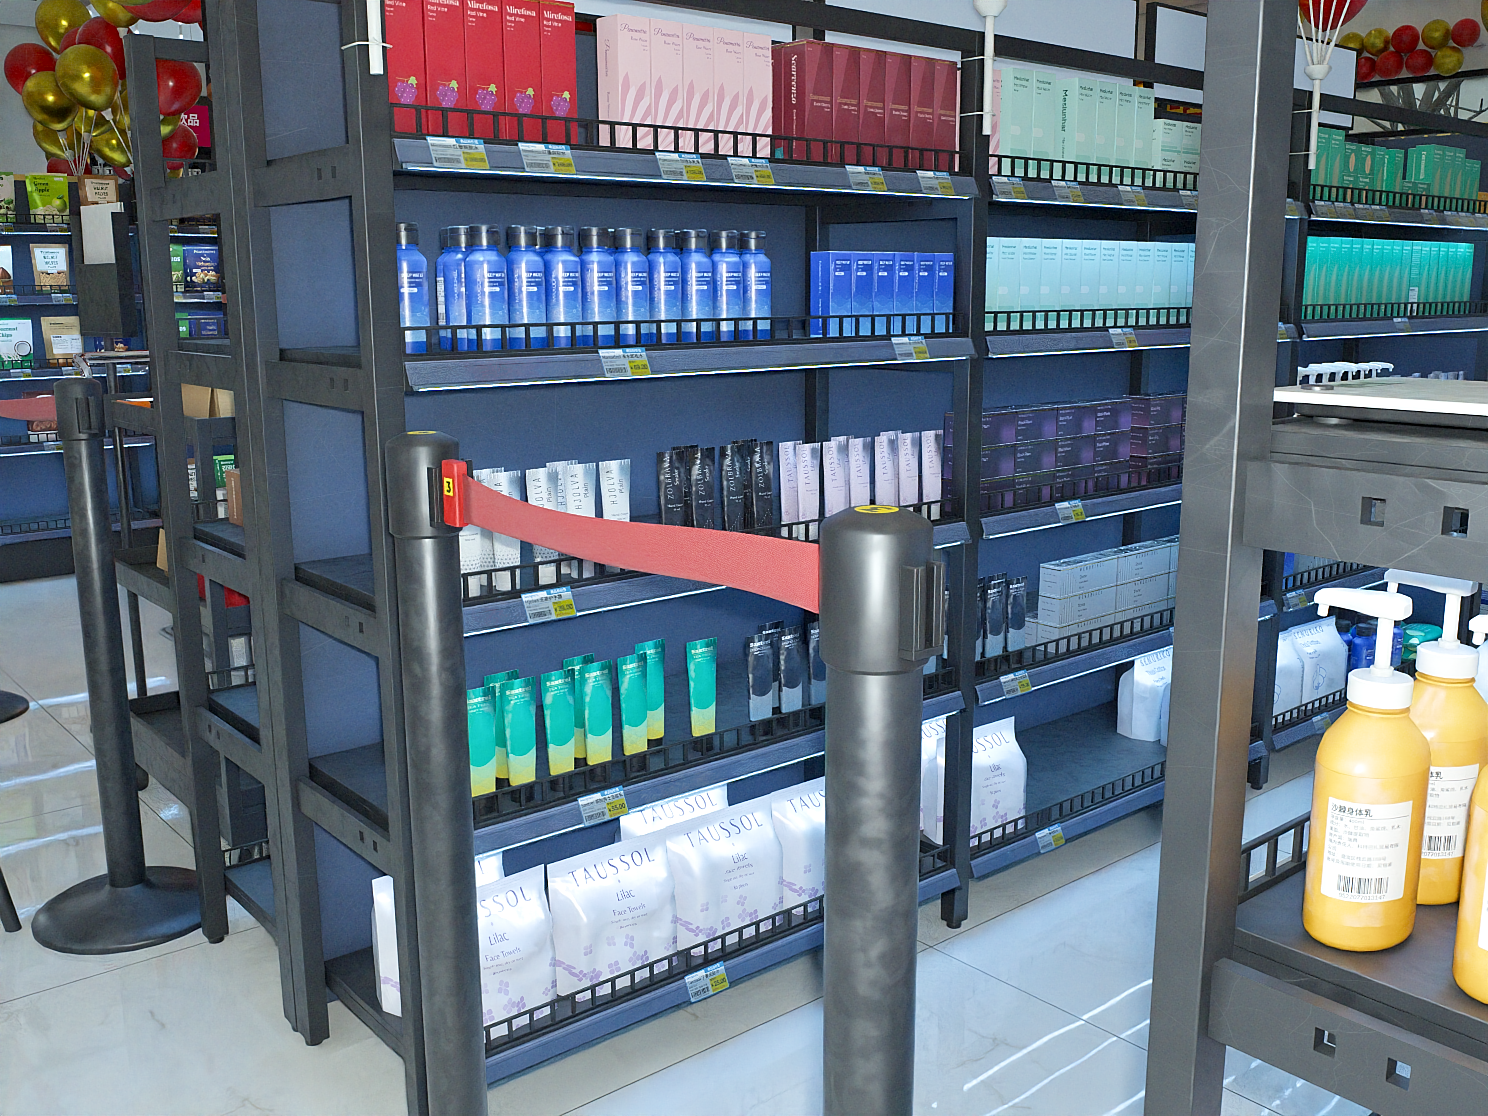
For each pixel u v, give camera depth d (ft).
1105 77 9.339
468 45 5.023
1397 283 10.027
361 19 4.655
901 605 2.739
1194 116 10.017
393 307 4.888
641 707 6.036
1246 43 2.214
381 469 4.950
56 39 18.067
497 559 5.469
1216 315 2.321
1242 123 2.238
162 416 6.841
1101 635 8.103
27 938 7.498
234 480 7.000
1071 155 7.404
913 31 6.352
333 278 6.005
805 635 8.199
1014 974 7.077
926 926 7.617
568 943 6.048
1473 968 2.291
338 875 6.445
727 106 5.830
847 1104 2.995
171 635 9.049
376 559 5.060
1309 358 11.626
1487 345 11.045
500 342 5.294
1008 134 7.033
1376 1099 2.319
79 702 11.809
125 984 7.002
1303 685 10.131
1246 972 2.507
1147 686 9.429
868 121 6.369
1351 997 2.422
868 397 8.259
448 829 4.518
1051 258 7.382
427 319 5.097
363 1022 6.642
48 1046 6.419
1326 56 8.586
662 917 6.317
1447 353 11.520
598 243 5.545
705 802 7.017
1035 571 9.577
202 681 7.170
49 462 17.761
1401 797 2.417
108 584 7.391
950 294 6.907
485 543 5.547
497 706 5.736
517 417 6.711
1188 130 8.034
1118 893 8.008
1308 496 2.277
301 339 5.953
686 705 7.010
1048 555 9.647
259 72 5.571
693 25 5.655
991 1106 5.934
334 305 6.026
